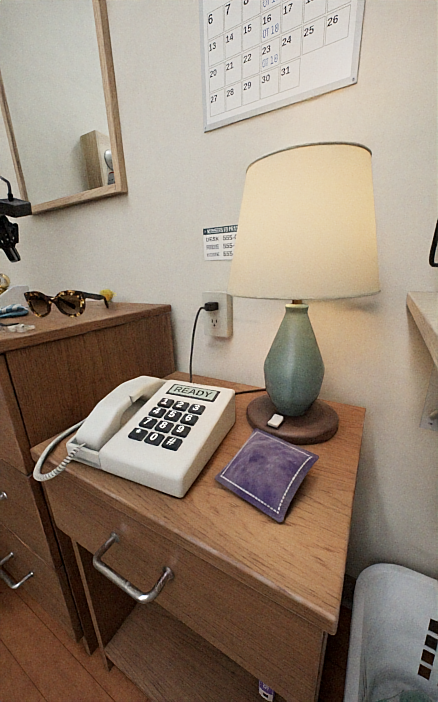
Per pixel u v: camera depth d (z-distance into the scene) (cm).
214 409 43.1
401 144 45.1
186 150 63.9
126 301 88.0
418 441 56.3
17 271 116.1
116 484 36.9
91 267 91.9
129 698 61.1
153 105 64.9
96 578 57.9
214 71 55.7
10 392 45.3
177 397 47.1
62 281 102.2
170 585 34.8
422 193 45.5
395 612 60.2
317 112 49.6
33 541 58.6
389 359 54.8
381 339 54.5
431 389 52.3
